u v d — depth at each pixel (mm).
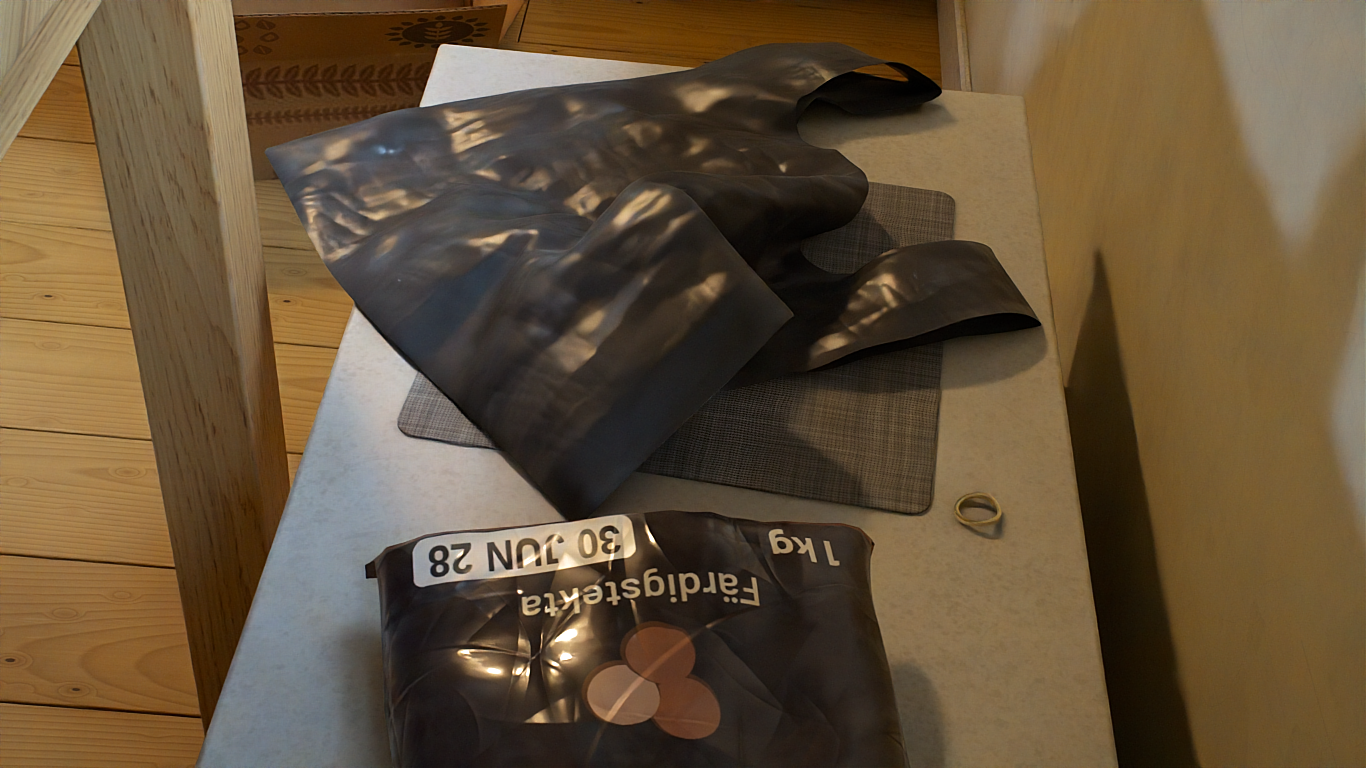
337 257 962
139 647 1328
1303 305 742
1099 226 1147
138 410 1517
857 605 726
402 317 912
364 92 1734
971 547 831
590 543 721
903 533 835
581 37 2023
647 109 1075
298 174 1013
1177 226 954
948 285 941
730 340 842
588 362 844
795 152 1025
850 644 707
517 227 923
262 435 1060
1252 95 843
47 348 1568
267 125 1736
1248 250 825
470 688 673
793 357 915
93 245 1680
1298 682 709
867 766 670
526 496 836
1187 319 916
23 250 1668
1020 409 906
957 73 1863
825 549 742
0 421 1497
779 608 708
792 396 900
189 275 964
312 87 1719
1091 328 1142
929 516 844
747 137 1040
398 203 999
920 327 919
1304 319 739
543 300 867
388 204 999
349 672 752
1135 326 1025
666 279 854
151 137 907
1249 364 806
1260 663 755
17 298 1616
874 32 2074
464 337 896
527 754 649
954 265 955
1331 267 714
